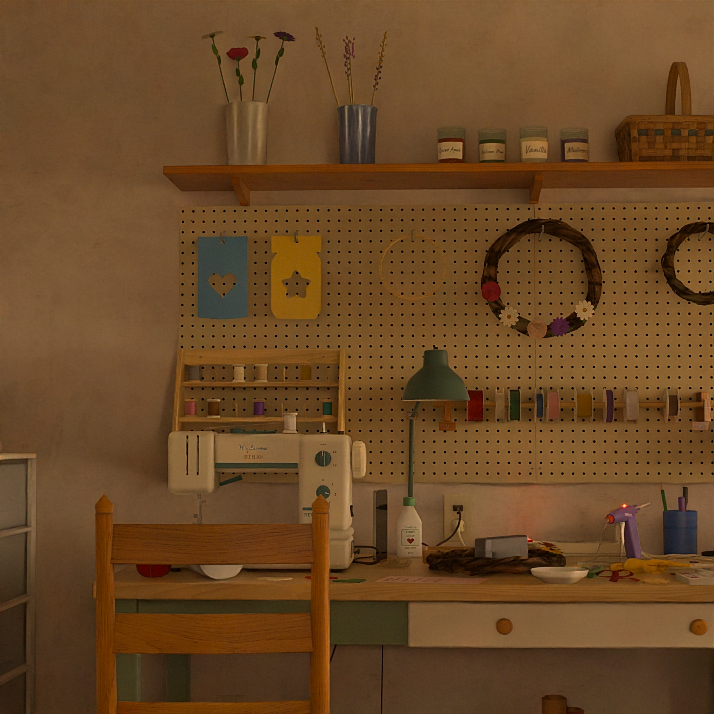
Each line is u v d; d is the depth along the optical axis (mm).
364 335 3645
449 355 3632
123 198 3717
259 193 3700
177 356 3690
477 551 3075
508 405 3536
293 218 3669
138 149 3722
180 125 3719
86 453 3690
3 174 3736
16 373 3709
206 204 3706
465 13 3697
